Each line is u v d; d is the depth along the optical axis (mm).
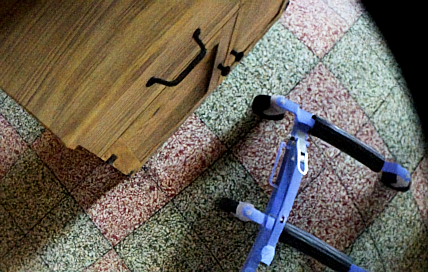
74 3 293
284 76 611
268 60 628
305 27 505
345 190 555
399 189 393
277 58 607
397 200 420
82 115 316
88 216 1071
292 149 592
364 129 469
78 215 1092
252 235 767
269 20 473
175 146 869
